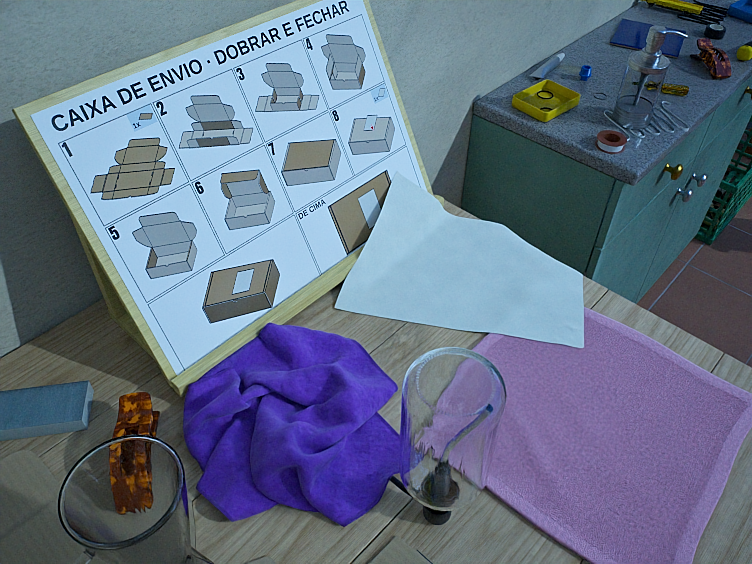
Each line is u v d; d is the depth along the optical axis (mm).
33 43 595
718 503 607
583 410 677
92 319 767
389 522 594
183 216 669
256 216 725
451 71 1144
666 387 700
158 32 686
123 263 632
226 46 683
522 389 696
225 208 699
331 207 792
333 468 621
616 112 1182
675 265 2088
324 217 787
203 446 631
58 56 619
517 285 809
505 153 1264
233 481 602
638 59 1116
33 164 653
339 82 783
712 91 1289
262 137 721
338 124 788
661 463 632
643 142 1149
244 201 713
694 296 1988
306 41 748
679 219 1692
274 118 729
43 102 573
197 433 636
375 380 698
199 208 679
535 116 1198
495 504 606
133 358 726
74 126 591
